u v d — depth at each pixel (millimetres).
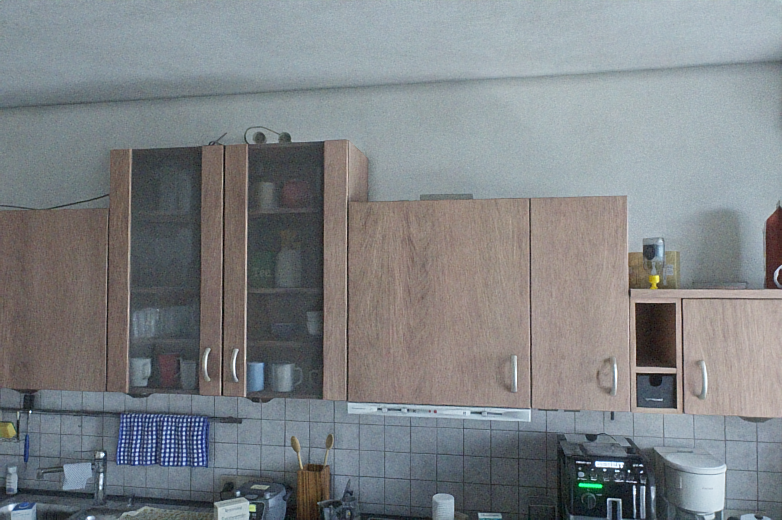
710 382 1768
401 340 1940
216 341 2056
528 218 1878
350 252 1979
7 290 2213
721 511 1876
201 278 2073
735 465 2053
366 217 1973
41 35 1856
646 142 2143
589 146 2179
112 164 2149
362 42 1908
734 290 1754
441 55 2016
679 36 1859
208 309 2065
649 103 2145
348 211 1986
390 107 2318
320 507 2119
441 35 1853
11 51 1985
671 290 1785
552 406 1848
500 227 1893
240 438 2383
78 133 2564
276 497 2118
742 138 2086
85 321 2150
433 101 2288
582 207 1849
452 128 2272
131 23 1769
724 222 2089
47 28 1805
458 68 2138
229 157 2068
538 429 2175
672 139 2128
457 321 1909
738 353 1757
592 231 1842
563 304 1851
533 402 1859
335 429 2313
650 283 1981
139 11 1691
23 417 2564
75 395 2522
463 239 1913
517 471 2185
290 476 2340
